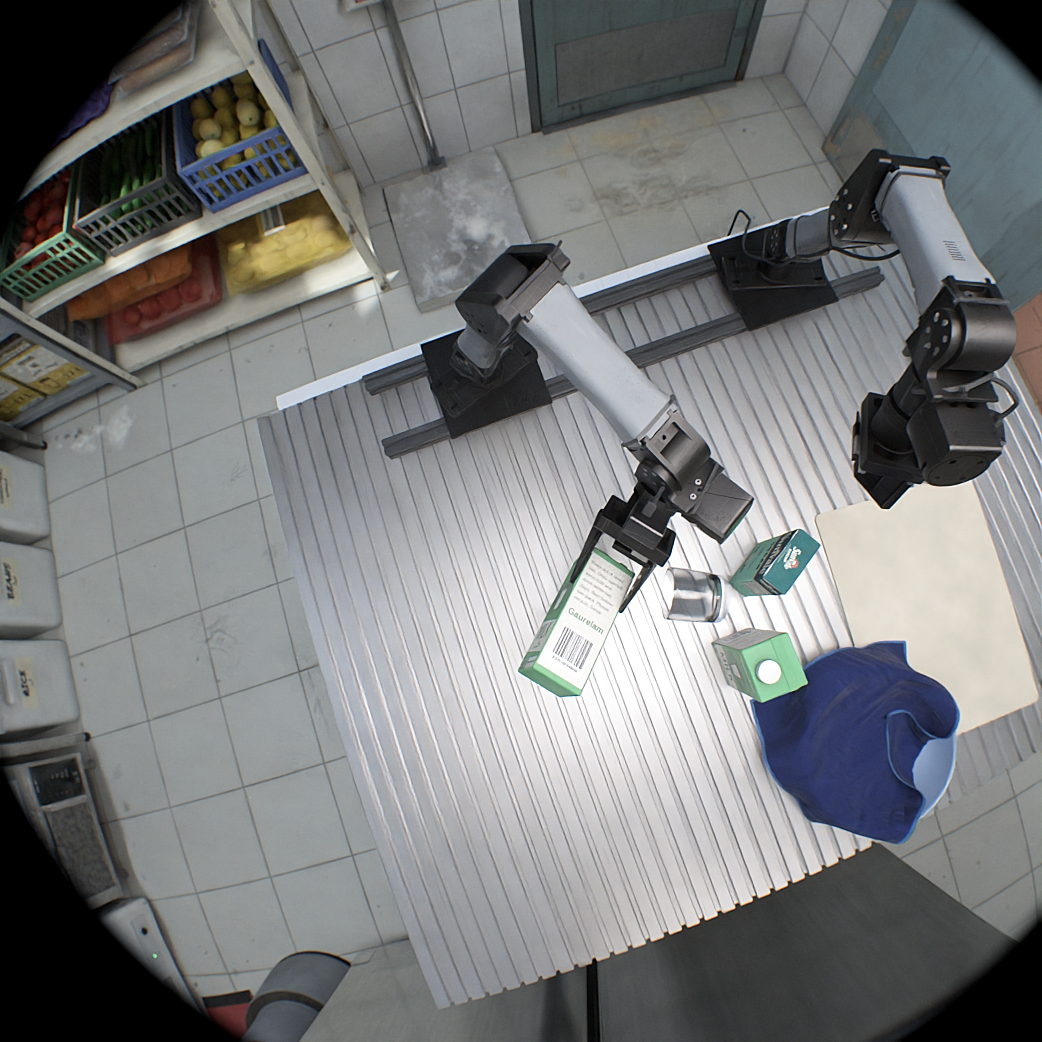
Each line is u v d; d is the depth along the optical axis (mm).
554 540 926
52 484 1857
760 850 825
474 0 1498
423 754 864
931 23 1295
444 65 1684
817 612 894
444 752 864
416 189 1957
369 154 1921
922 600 889
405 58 1543
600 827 837
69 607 1766
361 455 962
